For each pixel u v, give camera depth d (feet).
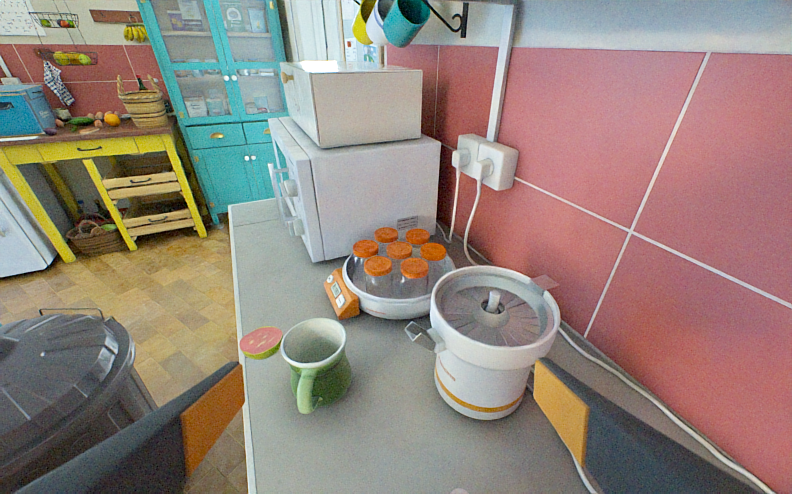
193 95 8.595
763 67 1.102
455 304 1.567
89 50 7.180
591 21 1.598
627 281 1.704
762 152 1.151
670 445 0.219
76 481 0.187
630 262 1.667
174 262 8.071
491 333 1.410
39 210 7.279
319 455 1.456
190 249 8.578
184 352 5.763
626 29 1.471
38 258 7.380
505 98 2.171
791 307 1.178
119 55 7.923
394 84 2.341
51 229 7.536
